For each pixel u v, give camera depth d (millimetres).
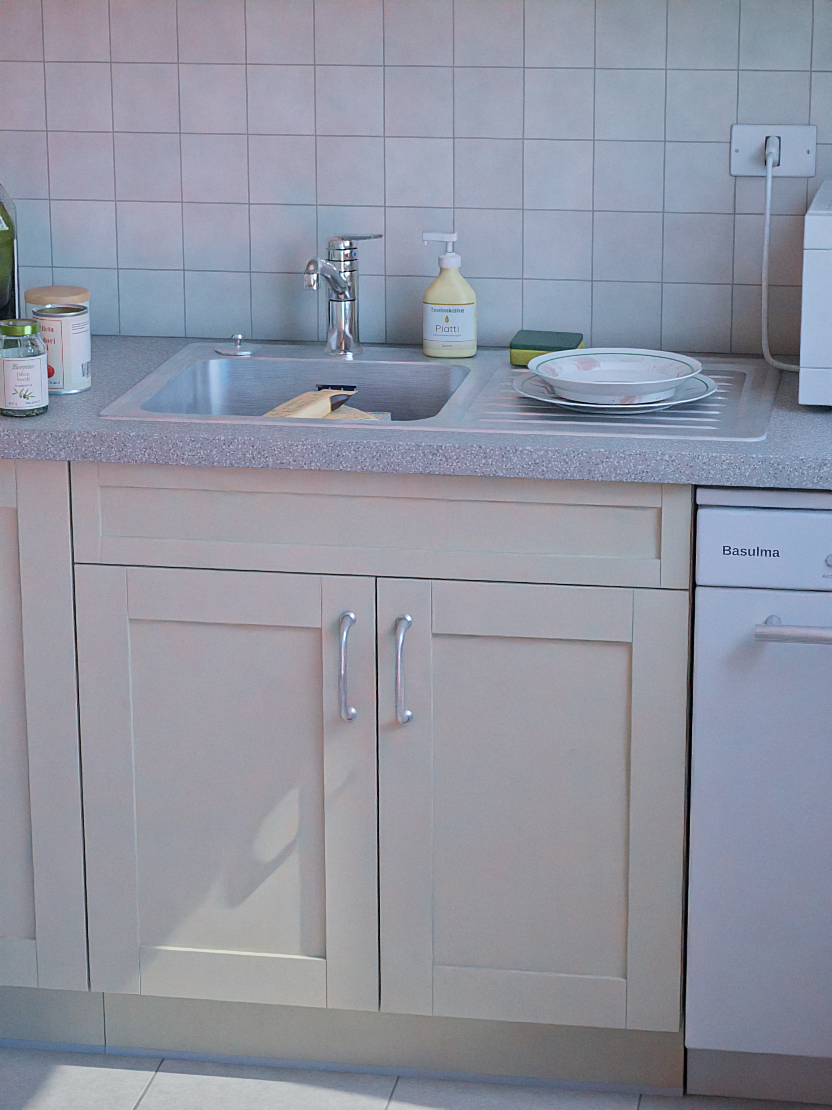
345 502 3528
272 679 3609
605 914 3615
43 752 3684
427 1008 3685
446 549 3521
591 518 3477
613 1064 3731
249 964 3714
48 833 3714
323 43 3949
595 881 3605
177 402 3835
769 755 3497
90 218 4077
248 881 3691
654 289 3960
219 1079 3782
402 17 3920
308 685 3602
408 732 3587
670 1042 3708
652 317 3971
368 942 3675
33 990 3854
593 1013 3646
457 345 3926
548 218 3959
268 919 3700
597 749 3557
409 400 3920
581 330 3994
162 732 3656
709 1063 3713
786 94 3856
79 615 3624
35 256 4107
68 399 3695
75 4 3997
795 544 3415
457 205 3977
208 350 3997
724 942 3574
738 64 3856
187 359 3936
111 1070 3810
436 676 3568
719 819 3531
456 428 3504
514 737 3572
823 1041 3586
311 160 3997
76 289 3926
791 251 3912
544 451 3417
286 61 3965
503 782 3591
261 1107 3701
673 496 3443
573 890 3614
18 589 3637
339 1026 3787
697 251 3935
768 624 3400
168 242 4066
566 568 3492
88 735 3666
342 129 3977
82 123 4041
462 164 3960
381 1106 3702
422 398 3916
